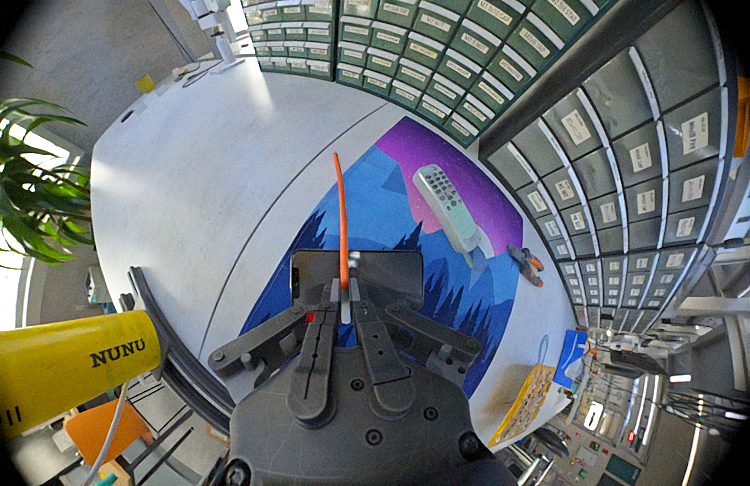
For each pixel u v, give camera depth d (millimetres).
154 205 102
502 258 206
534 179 176
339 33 108
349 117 201
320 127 186
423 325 67
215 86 169
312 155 174
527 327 200
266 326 57
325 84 219
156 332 59
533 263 214
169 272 100
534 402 106
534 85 87
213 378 85
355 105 212
